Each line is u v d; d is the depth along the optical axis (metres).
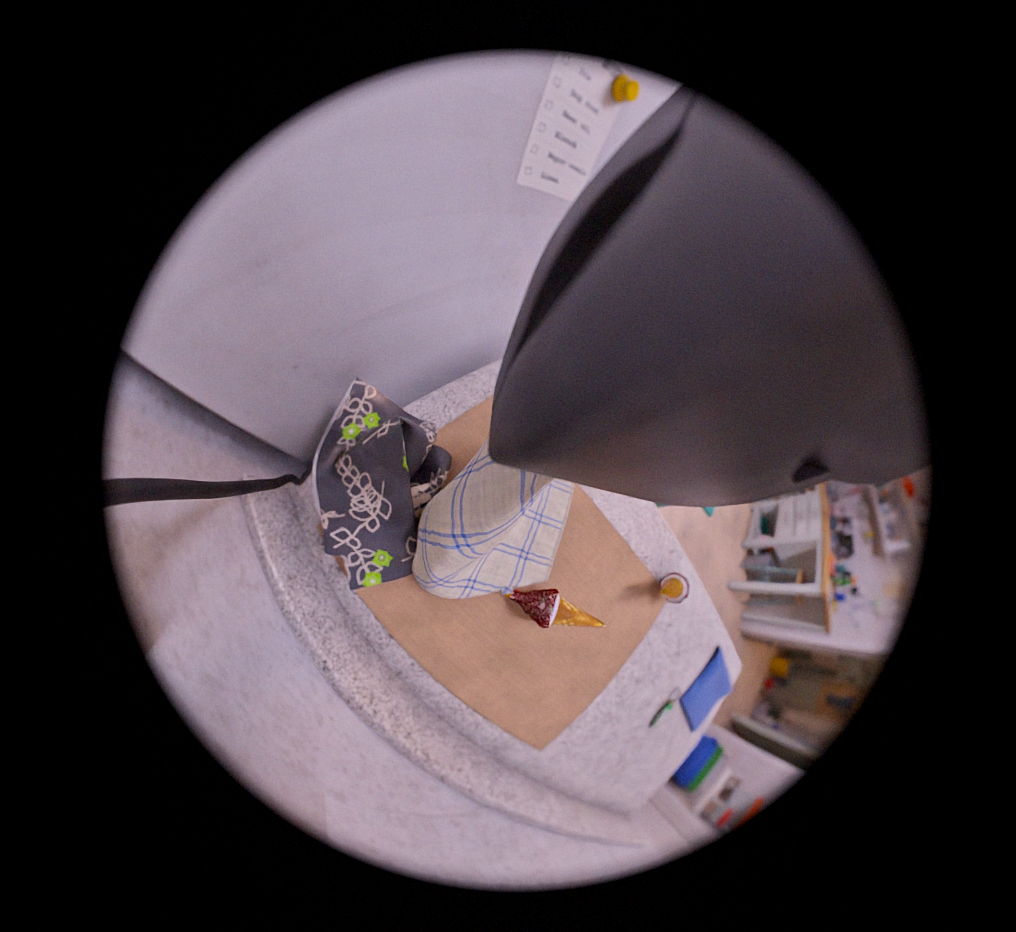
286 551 0.138
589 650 0.210
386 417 0.211
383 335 0.179
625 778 0.141
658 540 0.283
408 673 0.165
